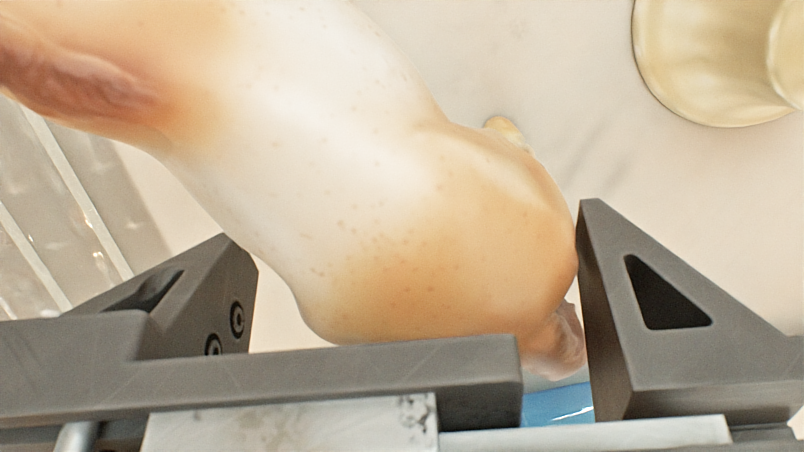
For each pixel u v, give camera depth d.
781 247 0.251
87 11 0.086
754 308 0.265
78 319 0.095
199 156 0.101
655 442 0.082
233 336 0.130
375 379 0.083
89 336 0.093
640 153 0.231
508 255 0.110
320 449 0.080
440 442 0.085
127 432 0.093
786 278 0.258
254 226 0.109
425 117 0.111
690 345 0.108
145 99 0.092
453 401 0.086
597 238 0.126
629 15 0.208
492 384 0.082
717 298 0.113
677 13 0.194
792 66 0.162
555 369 0.139
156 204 0.237
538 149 0.230
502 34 0.210
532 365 0.133
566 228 0.121
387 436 0.080
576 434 0.083
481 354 0.084
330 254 0.105
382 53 0.109
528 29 0.210
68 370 0.089
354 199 0.101
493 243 0.107
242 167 0.101
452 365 0.083
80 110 0.090
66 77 0.086
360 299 0.107
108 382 0.087
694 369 0.105
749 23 0.170
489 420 0.091
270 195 0.103
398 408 0.083
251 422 0.084
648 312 0.128
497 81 0.218
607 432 0.083
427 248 0.103
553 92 0.220
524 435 0.084
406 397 0.084
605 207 0.131
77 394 0.087
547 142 0.229
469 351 0.084
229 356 0.088
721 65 0.187
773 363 0.104
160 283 0.121
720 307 0.112
